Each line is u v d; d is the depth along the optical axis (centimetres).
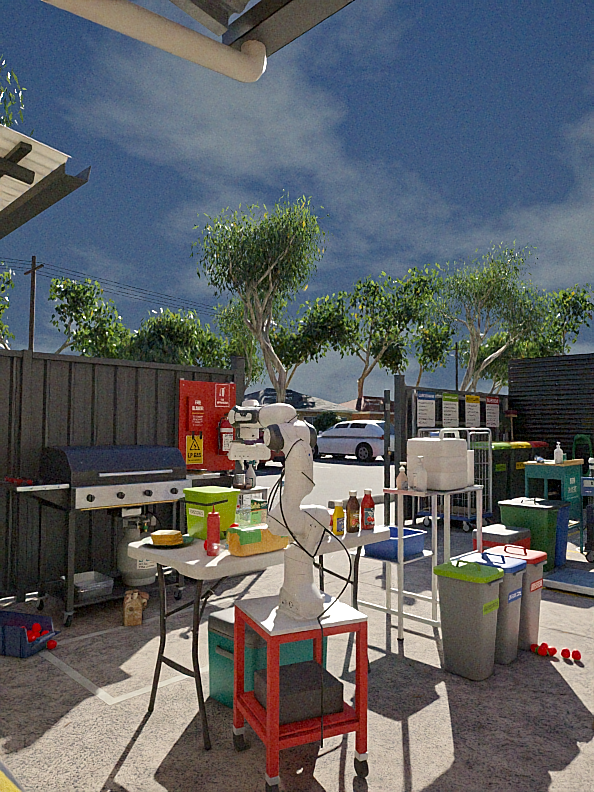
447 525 323.7
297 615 208.4
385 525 741.7
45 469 390.2
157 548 249.4
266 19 145.4
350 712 211.9
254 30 149.6
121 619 376.6
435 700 267.4
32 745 226.4
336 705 211.6
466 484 348.8
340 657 317.5
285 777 207.7
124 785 201.9
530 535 504.6
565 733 237.8
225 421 522.7
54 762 215.1
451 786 202.5
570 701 265.9
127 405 478.1
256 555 237.6
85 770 210.4
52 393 434.8
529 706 261.3
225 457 533.9
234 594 435.2
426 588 454.1
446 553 323.4
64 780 204.1
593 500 593.6
